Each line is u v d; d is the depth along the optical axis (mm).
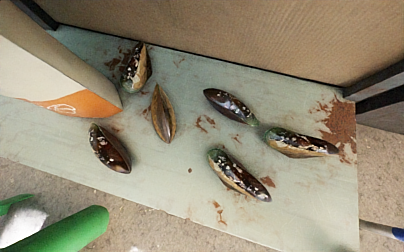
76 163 256
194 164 254
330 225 225
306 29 204
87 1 264
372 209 369
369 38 192
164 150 261
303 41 221
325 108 284
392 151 413
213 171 250
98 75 232
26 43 132
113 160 221
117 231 359
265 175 247
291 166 251
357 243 217
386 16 166
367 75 247
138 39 324
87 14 295
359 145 418
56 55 160
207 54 308
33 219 369
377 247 345
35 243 239
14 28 125
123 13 267
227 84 301
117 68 316
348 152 258
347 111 281
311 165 252
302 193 239
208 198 237
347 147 260
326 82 288
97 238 355
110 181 246
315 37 211
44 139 269
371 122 409
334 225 225
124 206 376
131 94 296
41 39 147
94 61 322
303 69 273
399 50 196
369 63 225
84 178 248
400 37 181
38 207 377
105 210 369
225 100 249
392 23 170
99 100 228
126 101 292
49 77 159
